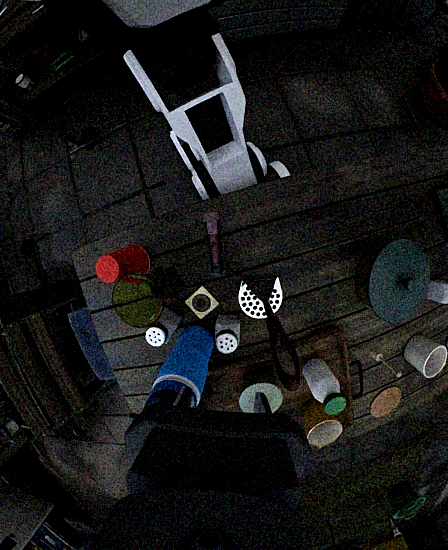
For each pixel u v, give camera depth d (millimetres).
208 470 83
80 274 508
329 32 880
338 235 419
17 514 835
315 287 437
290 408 466
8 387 547
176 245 467
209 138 481
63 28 799
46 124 1258
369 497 1231
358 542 1348
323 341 439
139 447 117
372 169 389
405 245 328
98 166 1235
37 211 1334
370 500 1242
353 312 438
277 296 450
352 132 1011
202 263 464
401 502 963
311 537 1388
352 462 1226
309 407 433
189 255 466
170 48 242
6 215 1386
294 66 1000
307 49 966
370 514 1264
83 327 789
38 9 432
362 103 966
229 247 453
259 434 109
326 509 1292
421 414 1098
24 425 868
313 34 915
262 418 125
